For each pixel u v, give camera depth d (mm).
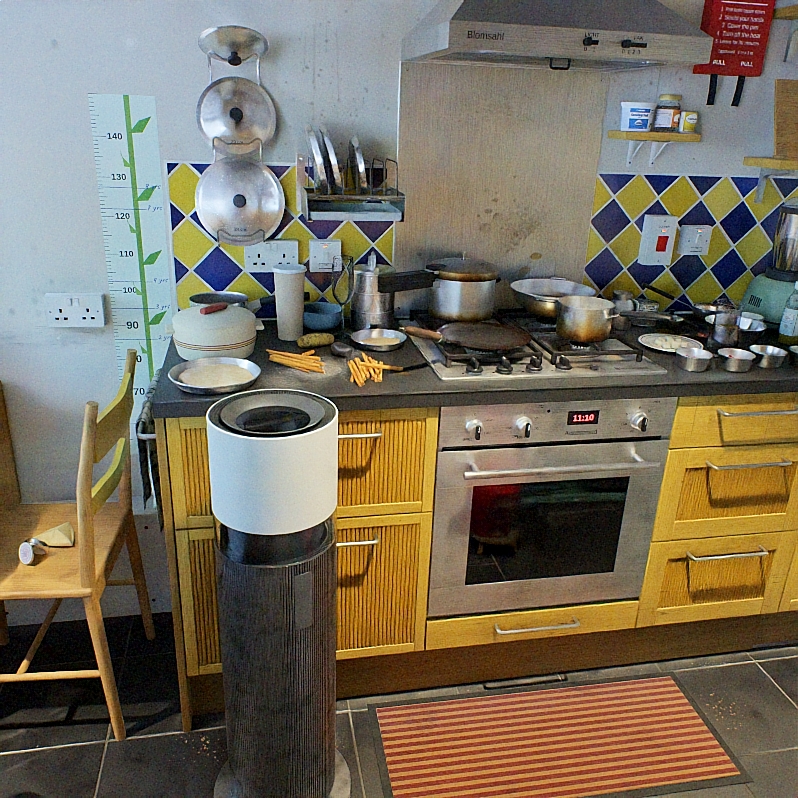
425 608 1854
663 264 2244
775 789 1758
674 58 1587
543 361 1829
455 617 1896
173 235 1975
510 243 2168
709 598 2044
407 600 1839
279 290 1879
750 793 1745
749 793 1744
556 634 1974
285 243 2008
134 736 1832
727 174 2225
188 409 1526
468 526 1788
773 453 1893
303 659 1436
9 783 1694
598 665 2121
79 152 1863
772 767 1818
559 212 2162
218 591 1434
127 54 1805
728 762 1820
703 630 2153
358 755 1805
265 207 1951
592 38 1537
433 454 1695
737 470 1895
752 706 2007
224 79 1854
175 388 1576
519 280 2158
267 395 1431
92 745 1802
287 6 1835
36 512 1947
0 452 2085
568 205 2160
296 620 1391
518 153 2074
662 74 2083
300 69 1894
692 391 1758
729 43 2043
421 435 1674
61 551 1784
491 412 1684
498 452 1727
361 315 2010
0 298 1954
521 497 1789
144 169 1907
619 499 1850
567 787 1734
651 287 2241
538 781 1747
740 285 2377
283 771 1521
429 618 1888
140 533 2167
